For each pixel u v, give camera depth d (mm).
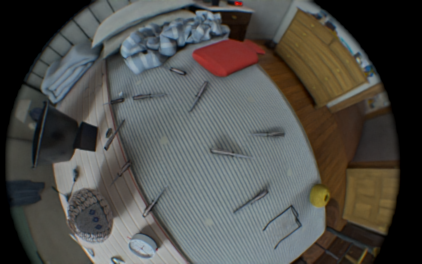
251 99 352
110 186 335
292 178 347
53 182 630
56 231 412
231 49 298
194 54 311
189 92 351
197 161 347
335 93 490
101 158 346
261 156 345
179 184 346
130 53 282
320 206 273
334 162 883
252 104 353
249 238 341
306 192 341
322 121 893
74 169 339
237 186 343
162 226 344
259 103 352
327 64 363
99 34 149
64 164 349
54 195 592
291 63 773
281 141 345
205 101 349
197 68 352
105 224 251
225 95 349
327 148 887
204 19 253
